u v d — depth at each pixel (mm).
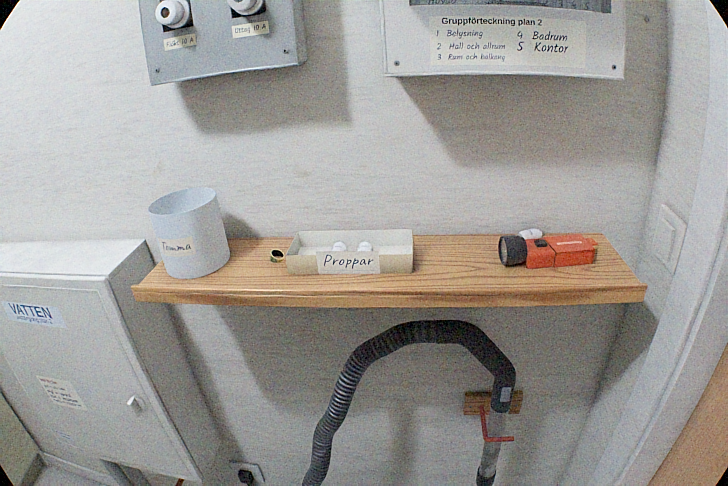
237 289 553
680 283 498
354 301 540
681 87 474
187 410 850
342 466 998
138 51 576
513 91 557
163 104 615
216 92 600
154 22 497
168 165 663
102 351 699
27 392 835
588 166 592
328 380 852
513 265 571
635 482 633
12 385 1089
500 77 550
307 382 861
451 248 626
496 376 686
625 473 621
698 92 433
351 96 586
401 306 536
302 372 849
